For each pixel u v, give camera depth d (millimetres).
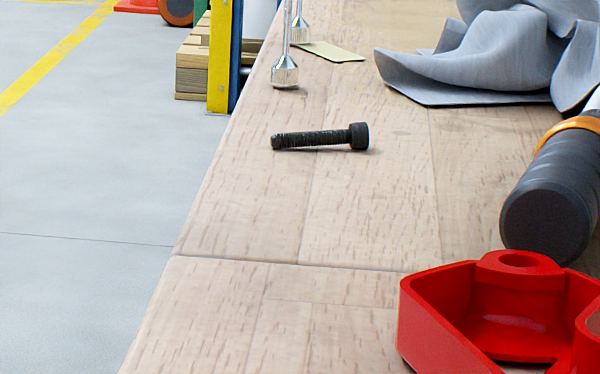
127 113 4472
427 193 512
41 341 2743
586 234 407
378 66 675
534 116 627
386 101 646
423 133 593
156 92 4754
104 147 4087
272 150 561
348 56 733
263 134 584
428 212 490
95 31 5727
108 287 3031
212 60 4460
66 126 4298
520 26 648
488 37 660
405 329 361
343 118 614
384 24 827
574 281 376
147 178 3807
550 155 444
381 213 488
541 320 378
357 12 865
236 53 4462
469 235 468
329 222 477
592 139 471
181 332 384
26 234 3345
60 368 2626
